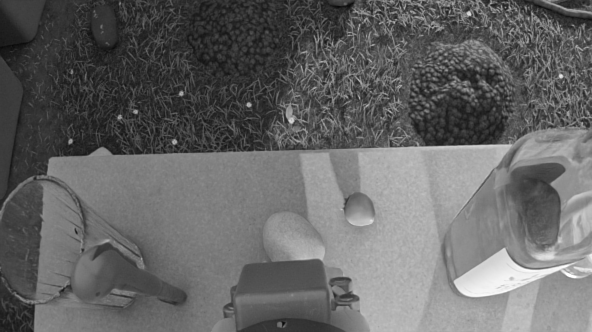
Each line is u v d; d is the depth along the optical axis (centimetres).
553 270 25.5
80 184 43.0
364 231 40.5
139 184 42.7
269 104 139.6
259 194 41.9
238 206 41.7
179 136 138.1
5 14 133.1
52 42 152.1
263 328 15.1
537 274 25.9
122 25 151.8
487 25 144.5
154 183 42.7
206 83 142.9
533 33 143.0
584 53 140.1
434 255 39.5
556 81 136.3
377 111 137.0
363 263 39.6
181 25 150.0
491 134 132.7
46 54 150.8
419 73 139.1
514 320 37.3
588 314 36.8
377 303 38.6
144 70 145.7
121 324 38.9
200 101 141.2
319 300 15.7
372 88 137.6
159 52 147.4
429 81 136.1
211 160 43.1
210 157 43.2
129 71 146.0
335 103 138.7
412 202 41.0
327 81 140.9
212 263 40.3
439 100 132.9
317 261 18.6
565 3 146.3
